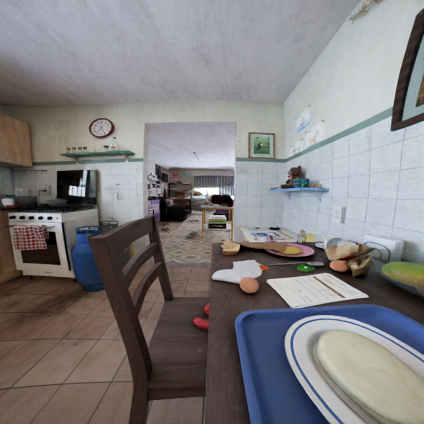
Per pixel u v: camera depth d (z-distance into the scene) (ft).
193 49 3.602
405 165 2.022
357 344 0.748
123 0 2.789
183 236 11.726
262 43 3.445
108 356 2.611
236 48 3.570
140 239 6.535
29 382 2.315
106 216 6.422
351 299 1.231
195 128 8.893
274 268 1.908
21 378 2.366
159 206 17.787
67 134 6.051
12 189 6.244
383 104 2.297
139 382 1.273
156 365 1.415
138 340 1.235
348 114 2.956
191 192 25.577
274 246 2.541
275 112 5.974
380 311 1.020
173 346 1.618
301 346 0.776
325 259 2.127
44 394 2.183
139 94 5.408
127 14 2.963
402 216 2.060
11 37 3.498
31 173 6.211
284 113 5.971
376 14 2.517
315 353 0.765
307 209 4.653
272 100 5.815
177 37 3.326
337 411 0.555
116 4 2.842
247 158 6.177
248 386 0.599
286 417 0.565
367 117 2.560
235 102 5.931
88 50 3.649
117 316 1.188
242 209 6.397
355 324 0.907
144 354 1.283
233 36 3.298
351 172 2.987
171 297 2.477
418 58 1.935
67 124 6.003
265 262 2.096
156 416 1.953
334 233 3.471
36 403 2.109
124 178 6.250
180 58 3.856
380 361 0.680
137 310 1.387
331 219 3.595
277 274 1.750
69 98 5.465
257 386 0.620
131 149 6.140
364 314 1.021
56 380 2.314
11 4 2.968
